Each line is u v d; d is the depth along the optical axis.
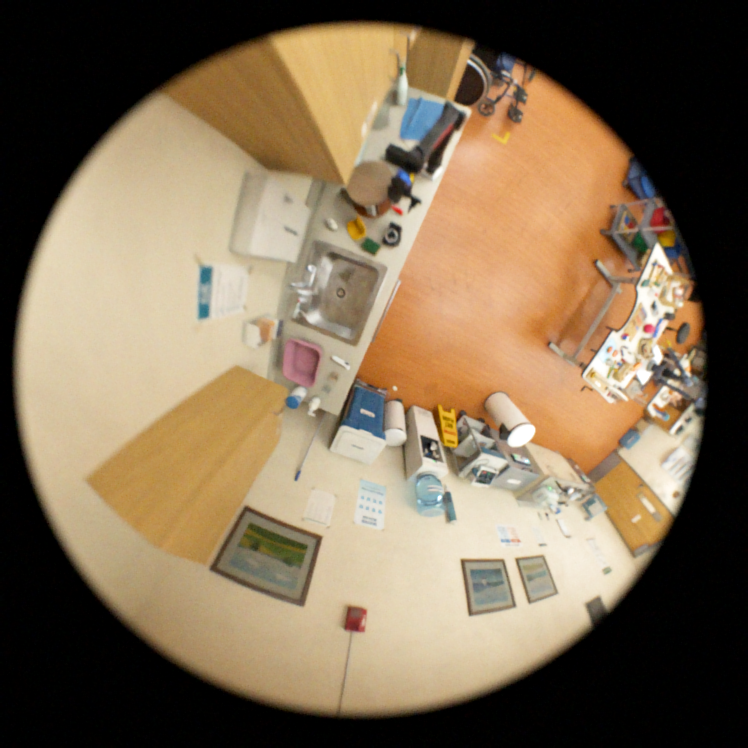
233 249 0.519
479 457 1.703
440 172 0.696
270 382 0.880
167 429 0.459
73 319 0.163
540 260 1.412
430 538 1.290
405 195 0.595
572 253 1.275
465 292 1.731
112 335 0.261
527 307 1.662
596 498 1.838
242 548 0.821
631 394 1.412
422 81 0.410
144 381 0.387
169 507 0.305
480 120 0.887
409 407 2.481
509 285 1.606
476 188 1.244
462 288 1.719
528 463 1.811
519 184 1.120
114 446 0.306
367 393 2.173
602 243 1.103
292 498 1.252
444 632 0.643
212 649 0.312
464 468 1.836
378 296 1.066
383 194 0.667
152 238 0.268
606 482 2.251
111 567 0.225
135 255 0.248
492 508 1.731
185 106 0.133
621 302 1.296
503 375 2.070
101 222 0.147
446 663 0.458
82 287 0.163
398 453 2.081
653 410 1.122
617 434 2.168
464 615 0.747
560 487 1.557
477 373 2.116
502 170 1.097
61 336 0.146
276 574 0.775
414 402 2.433
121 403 0.321
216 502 0.463
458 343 1.990
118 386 0.305
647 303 0.731
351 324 1.339
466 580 0.979
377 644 0.561
